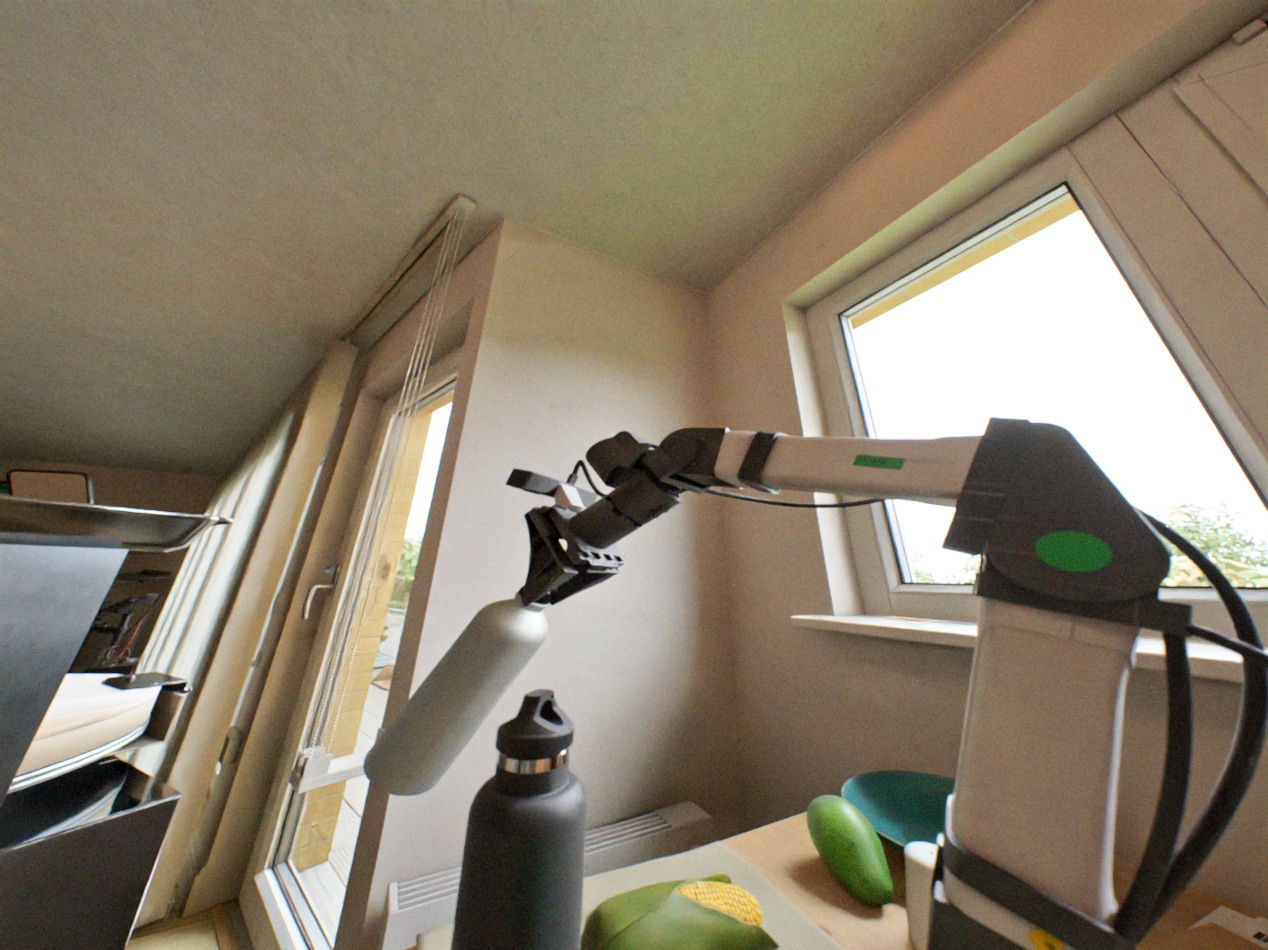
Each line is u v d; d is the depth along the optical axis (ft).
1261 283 1.688
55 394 7.790
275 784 3.912
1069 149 2.350
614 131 3.110
